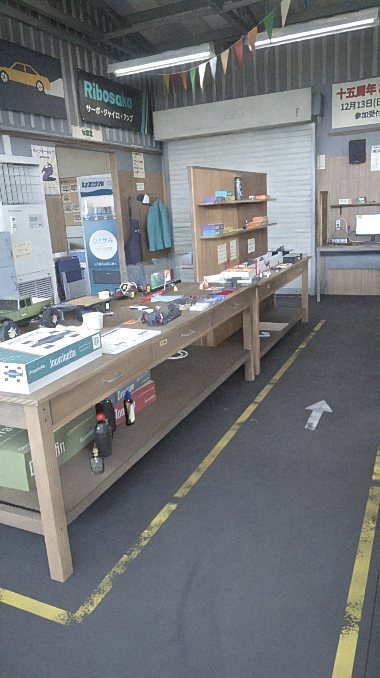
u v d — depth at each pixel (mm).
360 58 6059
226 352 3697
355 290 6812
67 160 8194
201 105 6683
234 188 4396
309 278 6990
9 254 4278
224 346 4182
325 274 6867
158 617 1659
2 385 1706
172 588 1782
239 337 4432
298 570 1830
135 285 3524
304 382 3698
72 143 5583
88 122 5863
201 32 6578
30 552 2020
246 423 3073
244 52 6594
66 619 1674
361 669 1433
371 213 6473
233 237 4540
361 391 3460
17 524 1884
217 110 6611
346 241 6466
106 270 7796
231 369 3388
